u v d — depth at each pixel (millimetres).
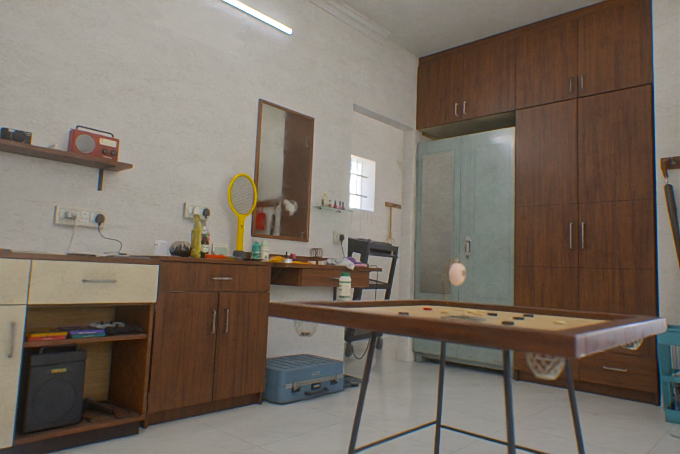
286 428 2378
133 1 2624
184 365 2421
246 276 2715
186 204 2777
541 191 3732
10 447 1854
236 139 3083
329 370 3064
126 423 2177
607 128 3465
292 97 3447
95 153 2330
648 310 3190
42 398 1940
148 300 2211
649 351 3164
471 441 2302
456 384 3521
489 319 1420
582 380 3411
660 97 3283
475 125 4380
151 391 2293
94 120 2454
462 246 4152
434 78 4488
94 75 2462
